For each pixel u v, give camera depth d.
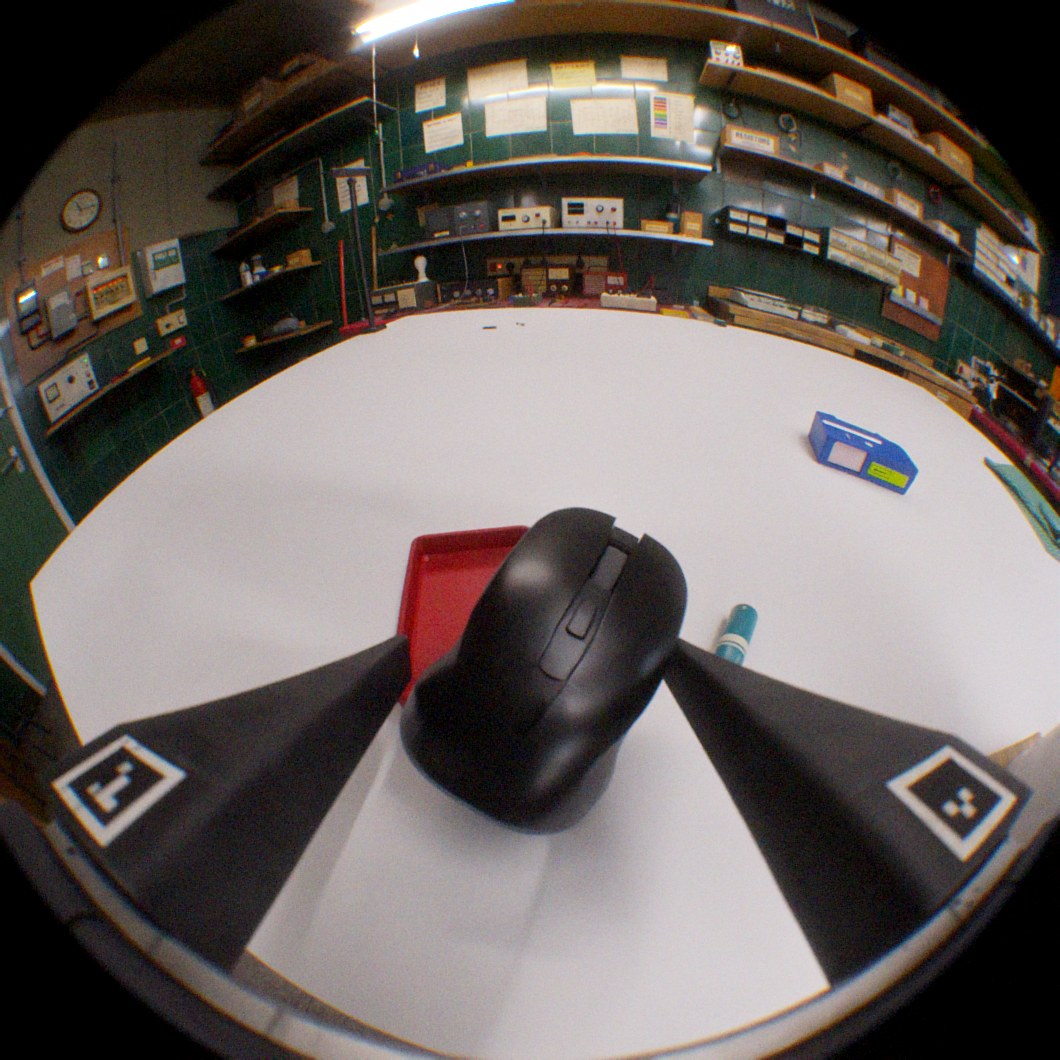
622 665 0.081
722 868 0.081
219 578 0.199
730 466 0.271
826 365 0.627
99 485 1.108
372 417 0.379
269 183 1.260
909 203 0.522
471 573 0.193
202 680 0.141
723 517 0.223
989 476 0.279
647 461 0.278
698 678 0.076
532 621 0.085
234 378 1.961
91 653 0.137
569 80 0.788
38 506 0.701
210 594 0.188
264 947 0.050
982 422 0.760
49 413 0.606
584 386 0.413
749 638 0.142
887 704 0.110
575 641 0.084
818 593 0.169
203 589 0.191
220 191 1.114
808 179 0.788
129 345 1.086
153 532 0.247
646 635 0.088
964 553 0.172
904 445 0.325
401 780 0.116
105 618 0.164
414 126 1.048
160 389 1.404
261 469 0.313
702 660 0.079
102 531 0.260
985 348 0.763
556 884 0.086
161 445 1.508
